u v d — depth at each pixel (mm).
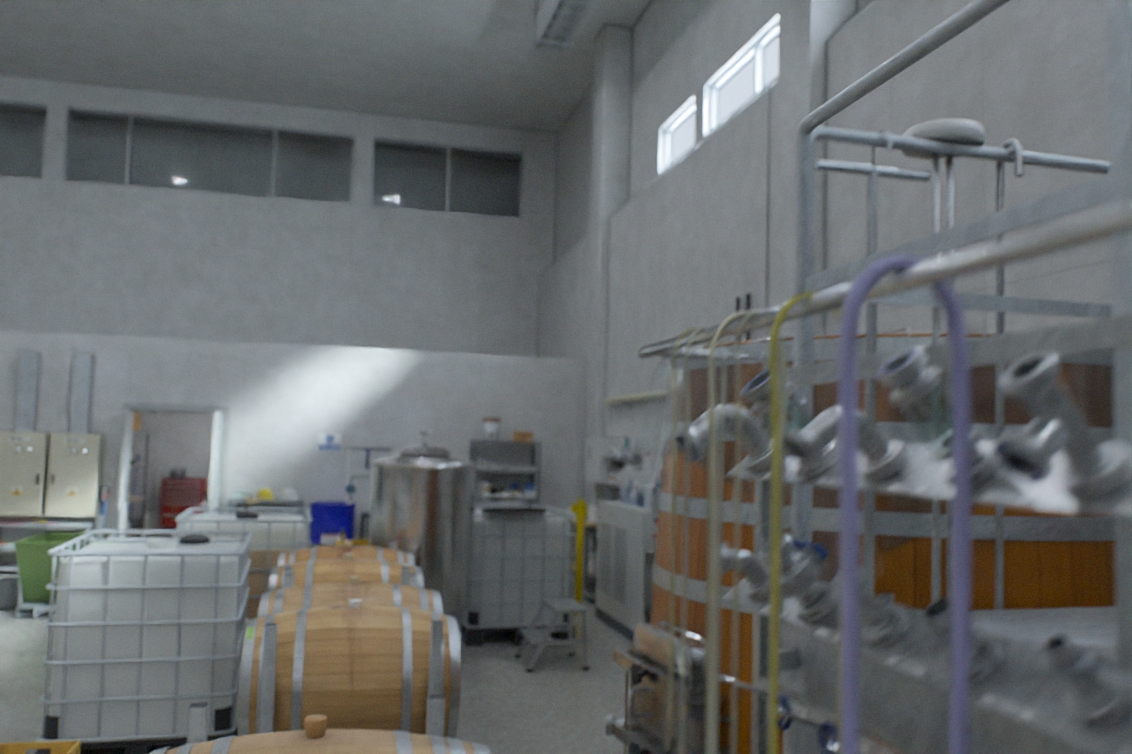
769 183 8160
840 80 7026
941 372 2538
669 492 3170
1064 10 4797
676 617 2992
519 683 7044
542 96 16220
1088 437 1021
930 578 2461
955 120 2226
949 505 2252
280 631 4187
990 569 2441
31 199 15741
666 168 11717
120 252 16036
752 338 8369
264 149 18671
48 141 15861
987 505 2465
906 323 6065
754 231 8423
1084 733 1013
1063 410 1015
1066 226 811
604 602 9597
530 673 7358
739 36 9632
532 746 5591
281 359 12588
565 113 17032
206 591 5186
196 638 5154
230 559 5329
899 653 1368
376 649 4177
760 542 1982
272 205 16706
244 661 4070
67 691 4962
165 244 16223
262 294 16570
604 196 13149
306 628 4206
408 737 2569
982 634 1242
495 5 12852
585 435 13557
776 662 1236
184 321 16223
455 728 4276
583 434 13550
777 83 8085
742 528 2761
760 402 1634
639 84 12993
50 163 15848
